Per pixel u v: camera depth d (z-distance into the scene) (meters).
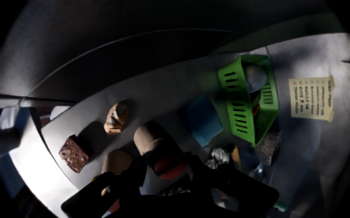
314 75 0.145
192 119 0.211
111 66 0.235
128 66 0.299
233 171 0.072
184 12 0.130
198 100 0.220
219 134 0.275
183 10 0.123
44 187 0.132
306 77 0.179
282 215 0.317
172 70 0.210
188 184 0.224
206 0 0.103
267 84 0.334
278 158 0.389
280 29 0.183
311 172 0.186
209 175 0.073
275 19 0.151
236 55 0.299
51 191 0.150
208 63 0.248
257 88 0.237
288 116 0.301
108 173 0.072
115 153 0.161
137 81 0.184
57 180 0.182
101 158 0.161
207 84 0.249
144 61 0.321
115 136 0.172
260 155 0.297
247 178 0.059
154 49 0.257
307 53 0.138
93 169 0.152
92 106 0.152
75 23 0.055
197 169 0.084
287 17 0.117
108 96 0.164
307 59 0.148
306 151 0.229
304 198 0.181
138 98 0.187
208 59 0.248
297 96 0.239
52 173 0.174
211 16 0.157
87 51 0.123
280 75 0.278
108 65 0.220
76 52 0.103
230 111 0.269
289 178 0.319
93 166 0.153
